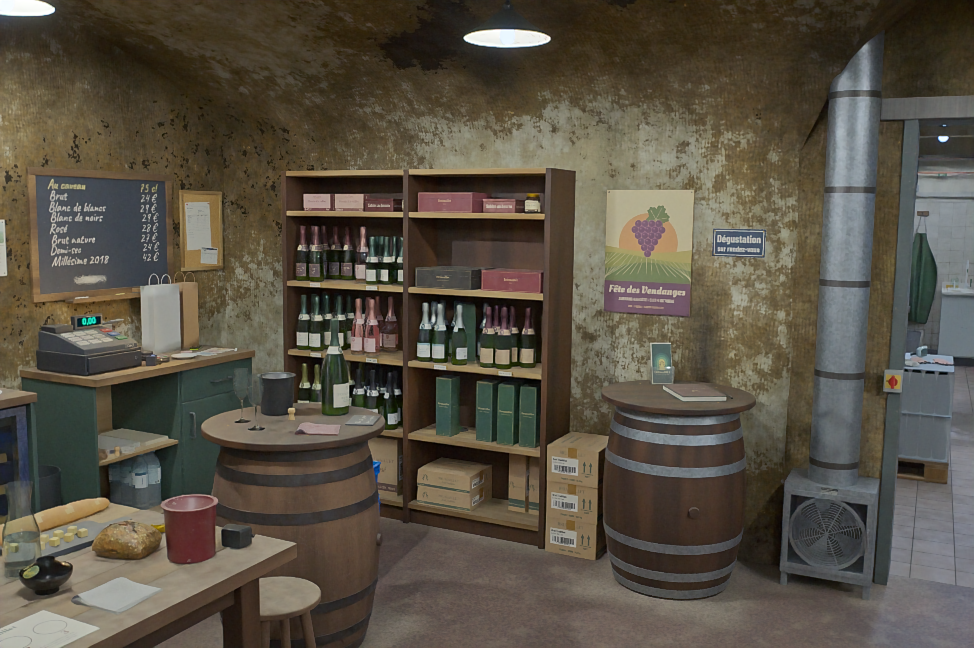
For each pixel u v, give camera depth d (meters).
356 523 3.477
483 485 5.116
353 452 3.502
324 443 3.314
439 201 4.909
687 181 4.578
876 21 3.742
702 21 3.894
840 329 4.088
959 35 3.981
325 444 3.316
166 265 5.511
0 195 4.507
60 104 4.792
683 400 4.096
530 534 4.820
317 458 3.382
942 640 3.763
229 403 5.291
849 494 4.116
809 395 4.415
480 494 5.085
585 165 4.808
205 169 5.766
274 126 5.587
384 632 3.793
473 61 4.563
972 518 5.322
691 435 4.027
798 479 4.275
